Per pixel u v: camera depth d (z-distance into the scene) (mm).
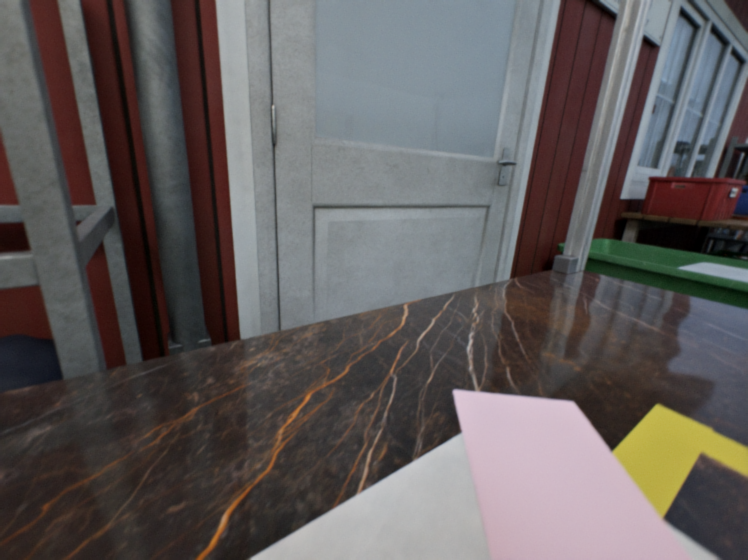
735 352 411
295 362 336
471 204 1334
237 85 762
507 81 1267
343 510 190
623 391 318
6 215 580
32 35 267
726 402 310
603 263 1458
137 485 198
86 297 325
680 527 192
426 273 1300
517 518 187
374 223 1096
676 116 2289
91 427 240
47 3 576
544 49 1301
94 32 617
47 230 293
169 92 634
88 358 336
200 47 712
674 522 194
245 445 232
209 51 721
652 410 292
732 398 317
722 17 2205
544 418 272
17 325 668
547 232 1714
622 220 2209
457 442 244
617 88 653
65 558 160
